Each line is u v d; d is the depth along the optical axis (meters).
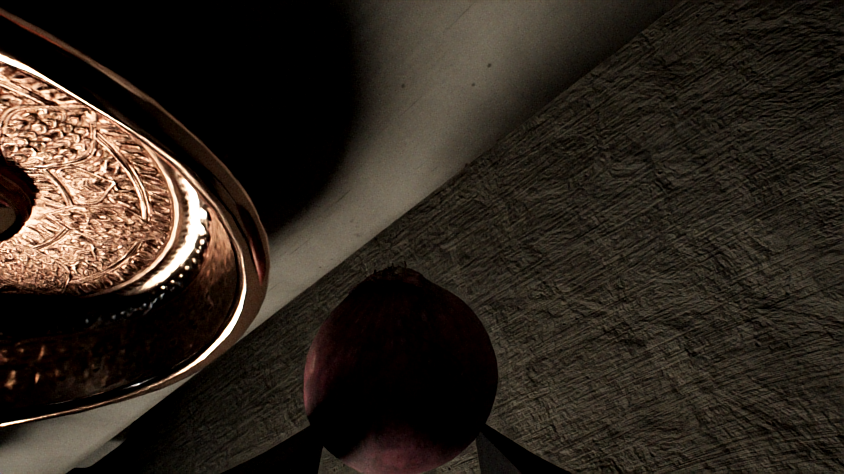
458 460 0.269
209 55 0.150
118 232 0.192
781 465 0.184
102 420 0.311
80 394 0.211
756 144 0.233
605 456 0.221
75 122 0.155
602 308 0.249
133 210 0.185
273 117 0.170
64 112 0.152
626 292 0.244
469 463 0.264
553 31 0.166
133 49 0.144
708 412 0.202
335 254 0.233
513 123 0.194
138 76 0.150
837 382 0.184
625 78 0.299
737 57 0.258
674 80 0.276
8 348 0.215
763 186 0.224
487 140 0.198
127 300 0.221
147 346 0.215
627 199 0.264
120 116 0.114
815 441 0.182
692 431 0.203
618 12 0.166
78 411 0.212
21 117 0.151
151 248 0.202
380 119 0.179
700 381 0.208
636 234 0.253
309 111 0.171
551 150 0.314
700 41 0.276
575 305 0.259
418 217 0.376
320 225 0.216
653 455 0.209
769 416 0.191
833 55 0.231
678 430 0.207
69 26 0.137
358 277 0.397
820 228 0.204
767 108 0.237
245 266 0.162
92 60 0.108
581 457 0.227
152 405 0.313
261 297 0.180
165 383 0.209
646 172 0.264
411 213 0.383
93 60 0.108
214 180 0.134
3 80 0.142
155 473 0.488
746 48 0.257
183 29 0.143
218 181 0.135
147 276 0.214
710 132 0.250
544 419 0.246
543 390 0.252
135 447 0.539
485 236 0.321
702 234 0.232
